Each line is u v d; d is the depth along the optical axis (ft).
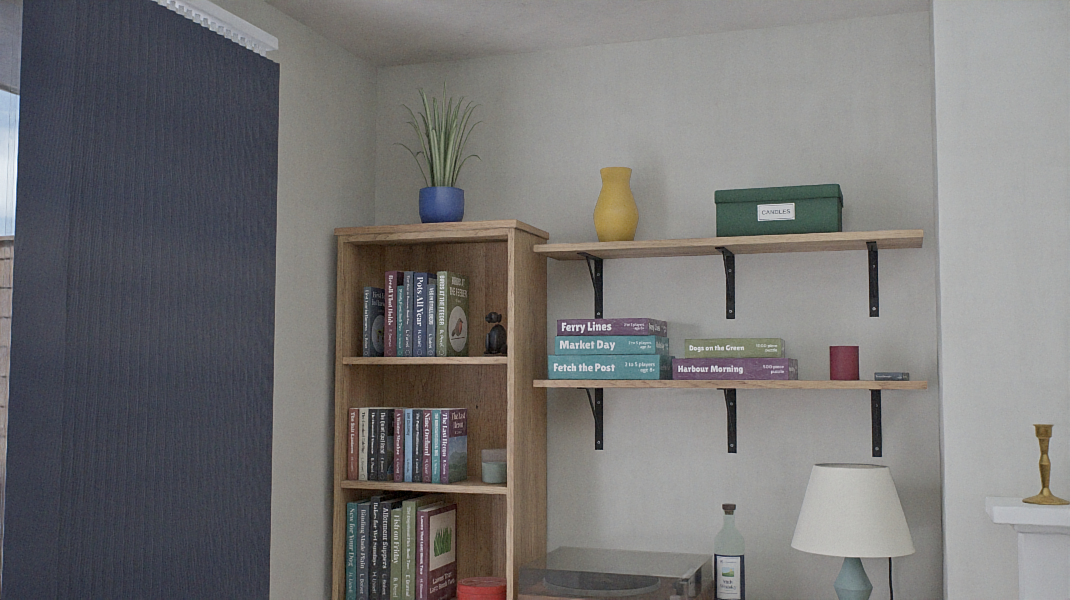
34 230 5.986
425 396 10.188
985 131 7.742
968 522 7.602
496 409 9.941
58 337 6.046
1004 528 7.523
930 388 8.819
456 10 9.052
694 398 9.457
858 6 8.933
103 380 6.374
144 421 6.703
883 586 8.834
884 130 9.078
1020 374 7.556
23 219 5.949
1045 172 7.592
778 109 9.386
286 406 9.029
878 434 8.916
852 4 8.885
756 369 8.599
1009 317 7.605
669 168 9.674
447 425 9.313
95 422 6.288
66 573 6.052
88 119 6.308
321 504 9.538
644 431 9.585
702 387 8.719
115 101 6.509
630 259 9.736
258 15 8.754
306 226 9.396
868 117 9.129
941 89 7.861
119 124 6.561
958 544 7.614
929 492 8.767
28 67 6.009
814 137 9.267
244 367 7.740
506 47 10.067
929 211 8.915
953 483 7.652
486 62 10.344
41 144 6.036
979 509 7.584
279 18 9.053
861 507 7.817
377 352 9.754
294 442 9.136
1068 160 7.548
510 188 10.172
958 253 7.746
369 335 9.625
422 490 9.234
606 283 9.796
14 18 6.781
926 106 8.979
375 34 9.692
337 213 9.921
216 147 7.495
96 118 6.382
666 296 9.603
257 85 7.975
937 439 8.774
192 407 7.189
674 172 9.656
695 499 9.394
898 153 9.028
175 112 7.079
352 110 10.238
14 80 7.046
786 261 9.274
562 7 8.973
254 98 7.952
